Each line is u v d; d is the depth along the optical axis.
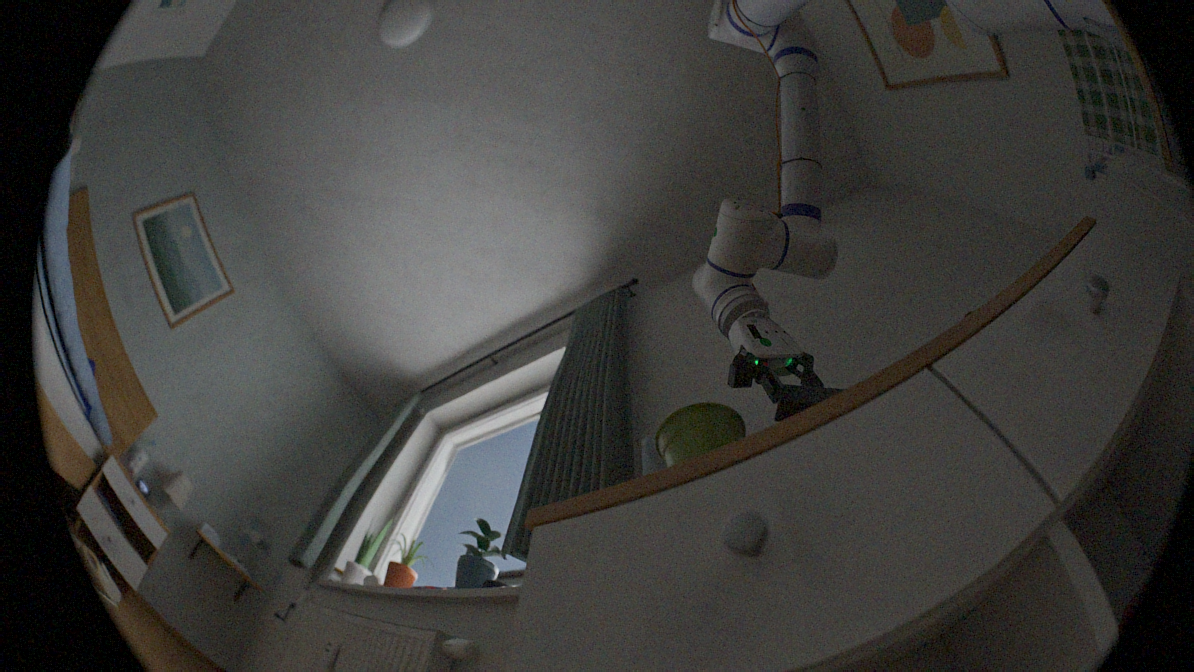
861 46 1.048
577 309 1.820
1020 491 0.106
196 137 1.098
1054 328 0.151
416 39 1.328
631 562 0.233
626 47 1.413
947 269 0.801
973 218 0.888
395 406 2.126
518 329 2.083
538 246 1.867
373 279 1.942
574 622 0.202
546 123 1.587
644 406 1.078
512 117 1.568
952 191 1.029
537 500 0.729
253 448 1.314
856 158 1.599
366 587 0.768
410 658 0.458
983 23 0.163
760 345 0.514
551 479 0.778
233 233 1.531
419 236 1.832
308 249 1.837
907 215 1.179
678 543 0.230
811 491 0.211
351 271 1.915
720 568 0.197
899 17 0.720
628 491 0.298
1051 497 0.087
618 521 0.275
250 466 1.242
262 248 1.797
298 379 1.852
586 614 0.205
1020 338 0.176
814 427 0.256
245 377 1.431
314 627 0.579
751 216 0.561
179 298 1.016
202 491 0.843
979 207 0.903
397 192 1.714
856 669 0.149
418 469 1.788
